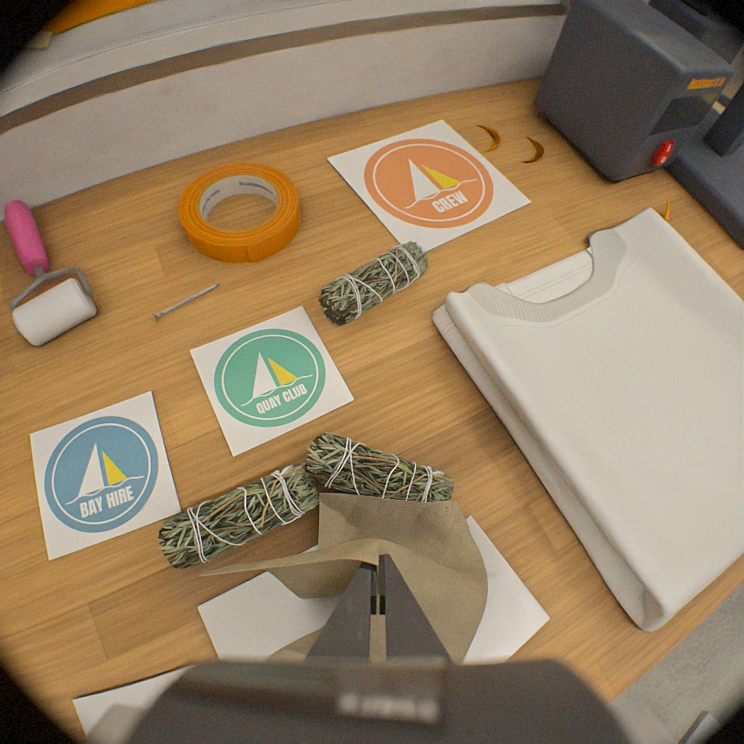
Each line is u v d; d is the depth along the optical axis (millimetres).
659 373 388
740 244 488
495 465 344
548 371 370
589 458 319
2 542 278
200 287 389
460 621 233
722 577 319
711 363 391
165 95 398
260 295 391
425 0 418
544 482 334
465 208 464
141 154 438
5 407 322
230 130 469
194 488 313
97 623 266
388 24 443
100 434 322
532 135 537
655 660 288
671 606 260
